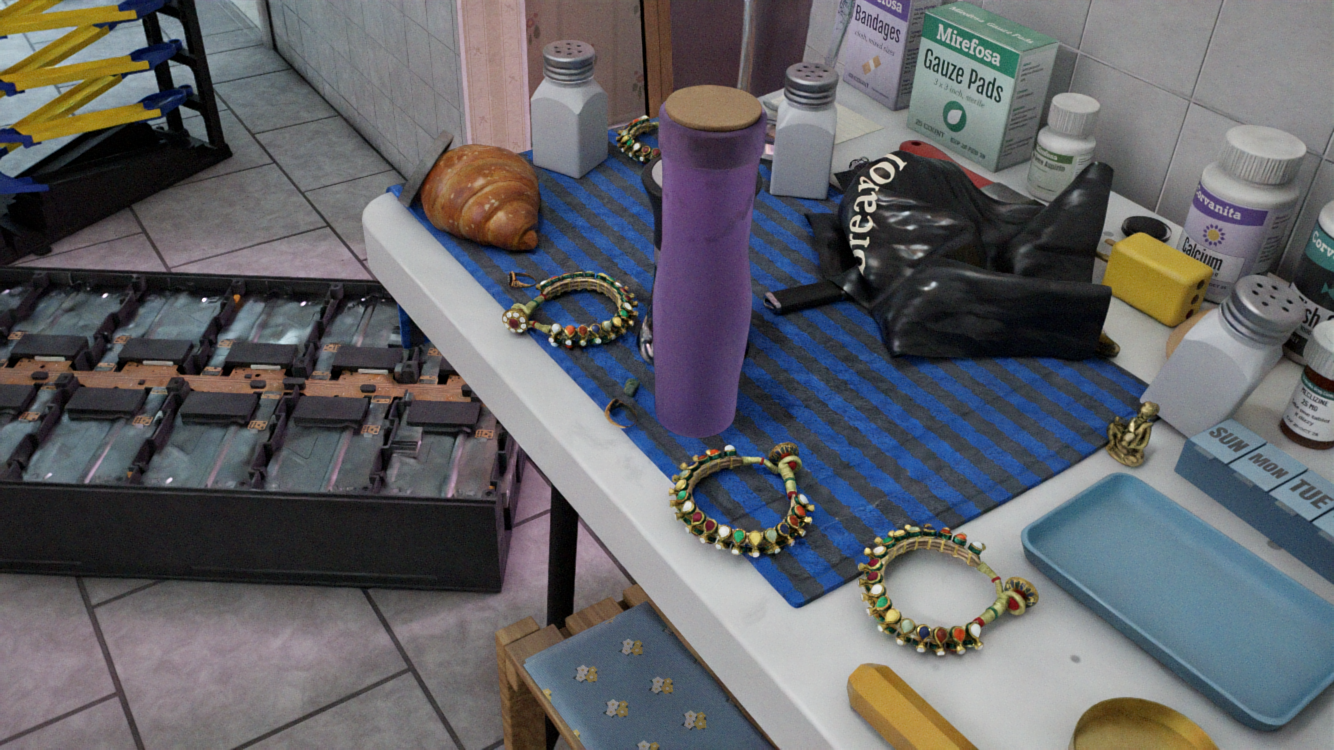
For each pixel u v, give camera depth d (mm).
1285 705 542
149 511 1485
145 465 1525
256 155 2532
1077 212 825
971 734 530
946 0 1065
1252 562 605
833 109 884
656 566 624
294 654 1471
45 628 1490
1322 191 830
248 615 1518
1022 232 840
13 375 1678
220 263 2185
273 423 1596
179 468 1533
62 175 2255
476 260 828
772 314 787
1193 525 627
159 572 1553
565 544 1026
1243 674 559
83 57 2916
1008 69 923
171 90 2454
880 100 1072
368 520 1485
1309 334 752
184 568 1548
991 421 703
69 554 1536
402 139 2409
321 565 1538
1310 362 675
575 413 703
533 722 1076
